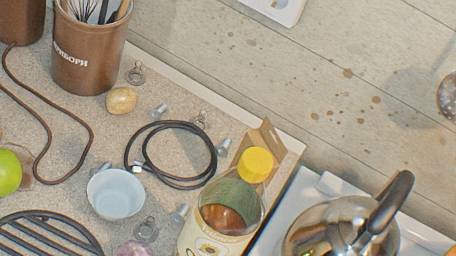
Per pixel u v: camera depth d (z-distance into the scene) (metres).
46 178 0.828
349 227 0.680
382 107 0.806
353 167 0.890
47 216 0.764
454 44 0.689
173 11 0.965
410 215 0.858
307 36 0.832
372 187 0.883
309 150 0.930
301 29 0.833
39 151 0.864
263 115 0.955
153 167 0.850
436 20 0.693
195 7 0.933
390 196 0.622
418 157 0.801
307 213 0.760
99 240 0.762
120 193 0.814
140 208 0.760
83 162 0.861
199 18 0.939
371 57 0.781
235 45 0.921
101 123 0.924
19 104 0.928
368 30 0.766
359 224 0.681
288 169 0.899
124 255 0.711
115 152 0.884
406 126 0.792
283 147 0.714
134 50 1.051
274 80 0.907
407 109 0.780
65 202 0.802
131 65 1.034
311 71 0.856
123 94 0.916
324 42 0.819
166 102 0.978
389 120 0.808
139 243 0.726
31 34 1.014
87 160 0.865
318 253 0.685
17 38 1.008
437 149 0.773
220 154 0.901
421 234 0.805
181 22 0.966
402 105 0.782
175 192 0.841
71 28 0.875
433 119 0.758
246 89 0.951
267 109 0.944
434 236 0.802
